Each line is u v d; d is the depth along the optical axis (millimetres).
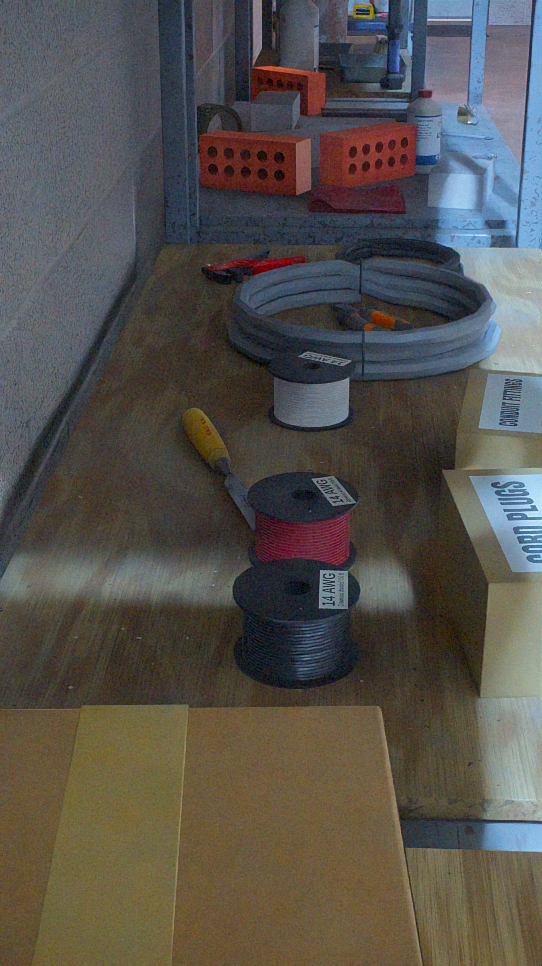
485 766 917
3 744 559
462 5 7859
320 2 5673
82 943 453
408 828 885
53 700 991
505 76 5690
